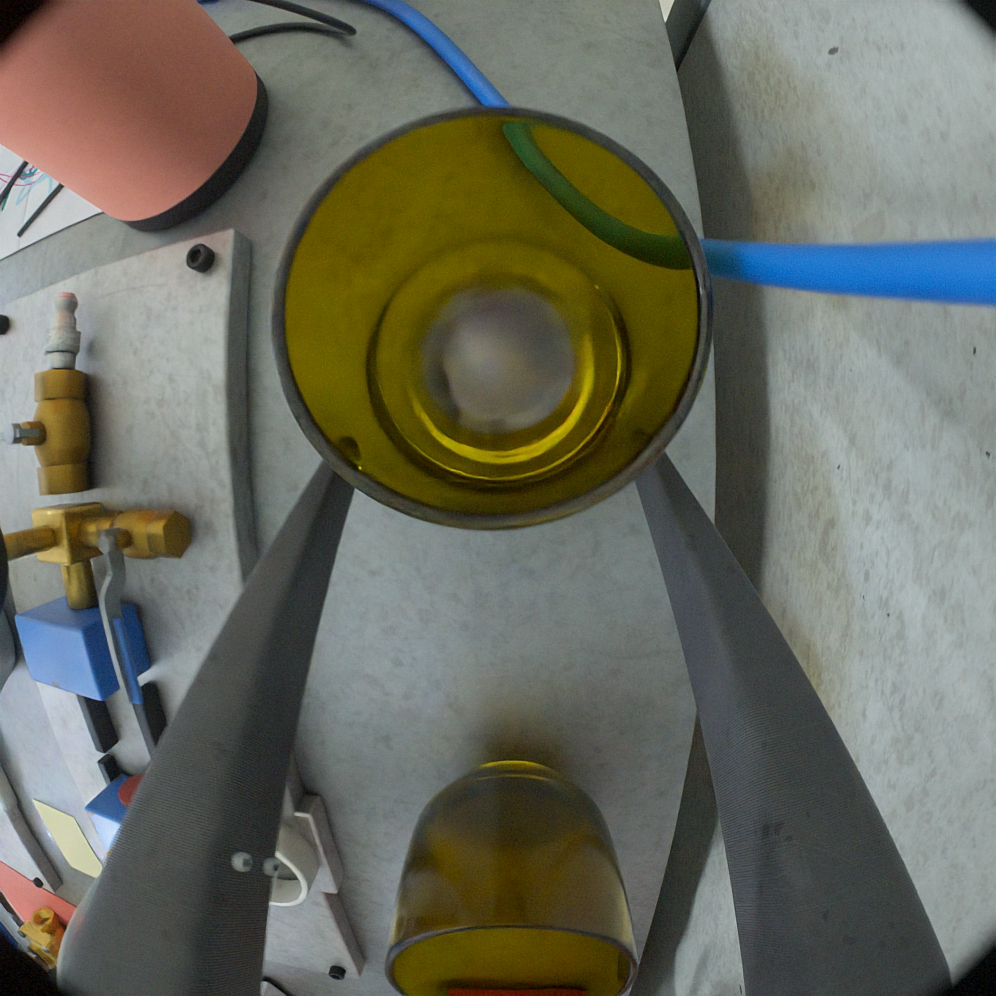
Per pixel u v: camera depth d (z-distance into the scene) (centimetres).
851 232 10.9
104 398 14.2
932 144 6.8
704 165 20.2
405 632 16.5
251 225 14.9
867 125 8.7
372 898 18.4
